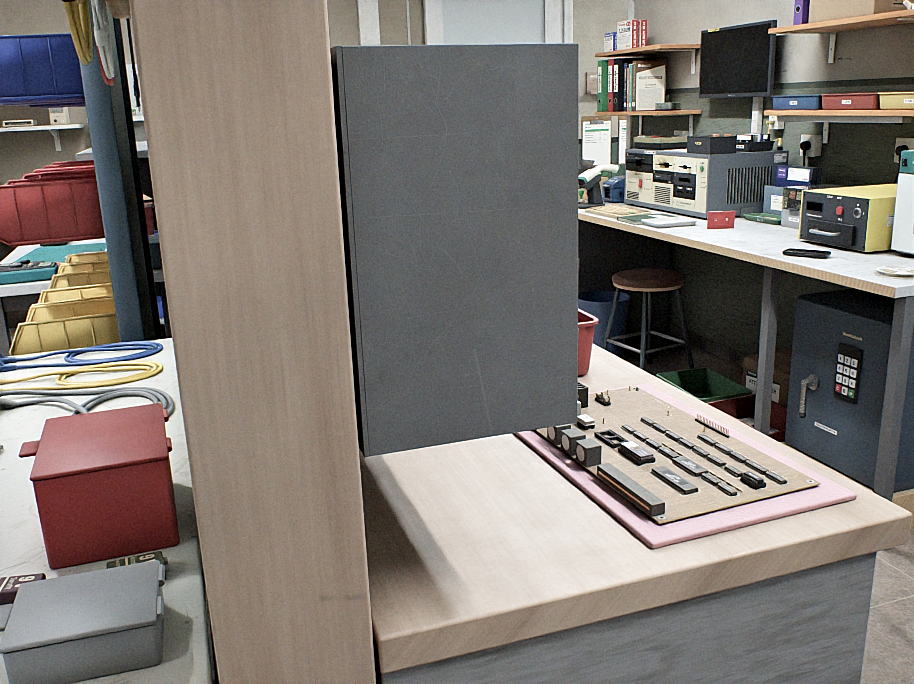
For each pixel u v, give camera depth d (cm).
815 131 330.5
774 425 315.9
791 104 309.5
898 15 257.3
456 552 66.9
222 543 51.0
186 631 62.8
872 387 234.8
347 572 54.2
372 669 56.7
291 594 53.3
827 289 335.0
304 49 45.4
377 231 49.8
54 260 261.8
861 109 278.8
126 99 217.0
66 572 71.5
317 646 54.9
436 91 48.9
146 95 43.4
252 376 49.0
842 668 73.0
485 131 50.4
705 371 358.4
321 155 47.1
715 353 411.4
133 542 73.7
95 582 62.6
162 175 44.6
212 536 50.6
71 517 71.2
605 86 440.6
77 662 56.9
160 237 45.5
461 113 49.7
